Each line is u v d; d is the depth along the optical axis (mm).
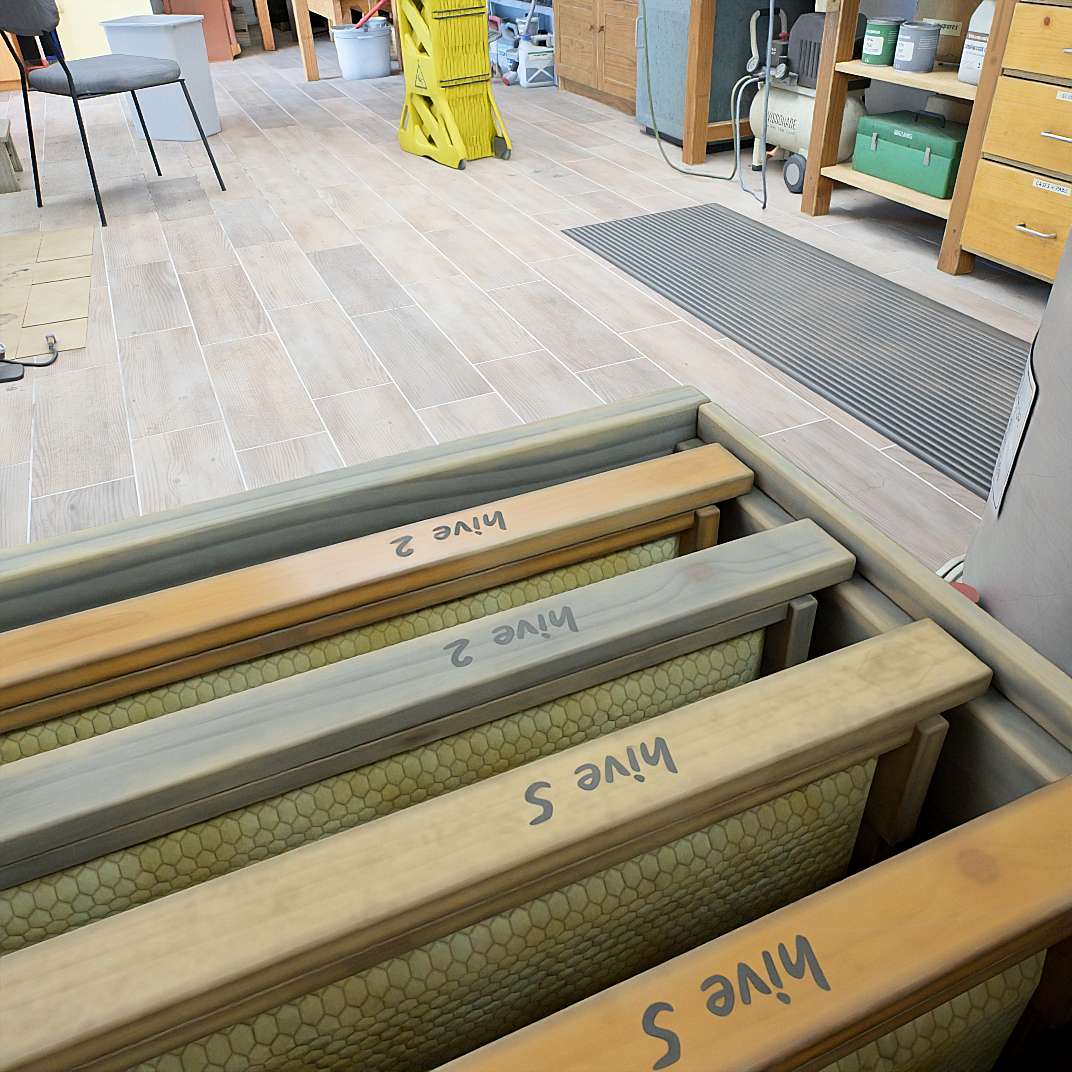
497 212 3228
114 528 324
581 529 330
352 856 218
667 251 2825
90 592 319
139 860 251
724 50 3569
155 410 2073
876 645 271
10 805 234
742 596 293
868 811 293
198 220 3268
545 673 274
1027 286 2505
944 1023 211
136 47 4099
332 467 1844
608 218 3128
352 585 303
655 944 263
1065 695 245
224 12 6293
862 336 2267
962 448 1817
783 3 3567
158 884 253
